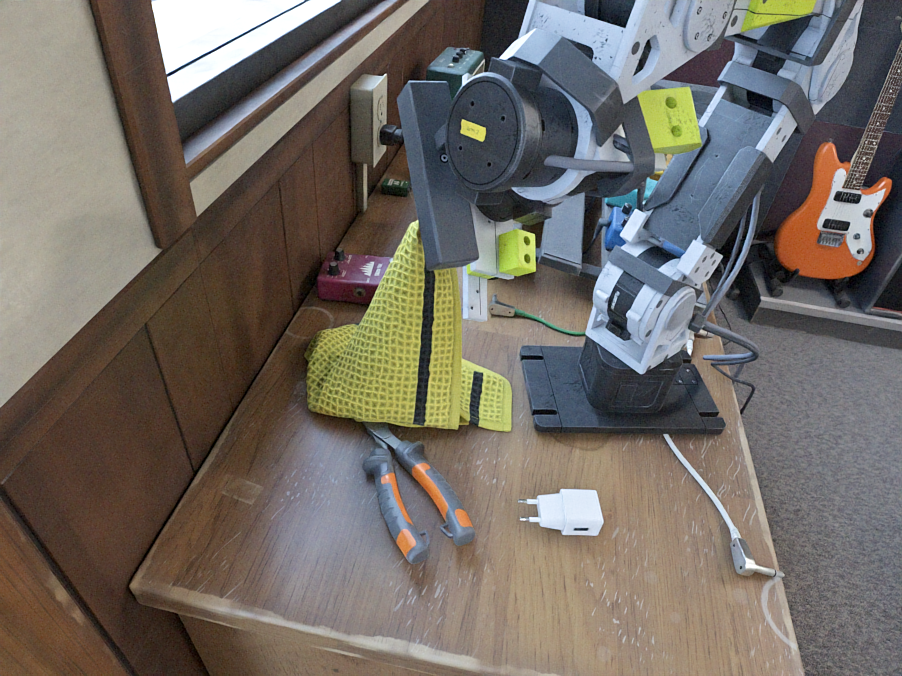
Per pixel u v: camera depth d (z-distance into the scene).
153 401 0.470
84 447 0.396
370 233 0.906
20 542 0.316
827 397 1.886
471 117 0.323
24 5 0.288
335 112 0.761
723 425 0.633
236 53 0.583
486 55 2.162
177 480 0.530
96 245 0.373
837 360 2.034
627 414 0.635
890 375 1.993
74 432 0.383
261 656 0.571
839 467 1.666
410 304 0.559
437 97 0.395
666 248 0.789
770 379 1.933
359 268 0.768
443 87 0.397
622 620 0.479
